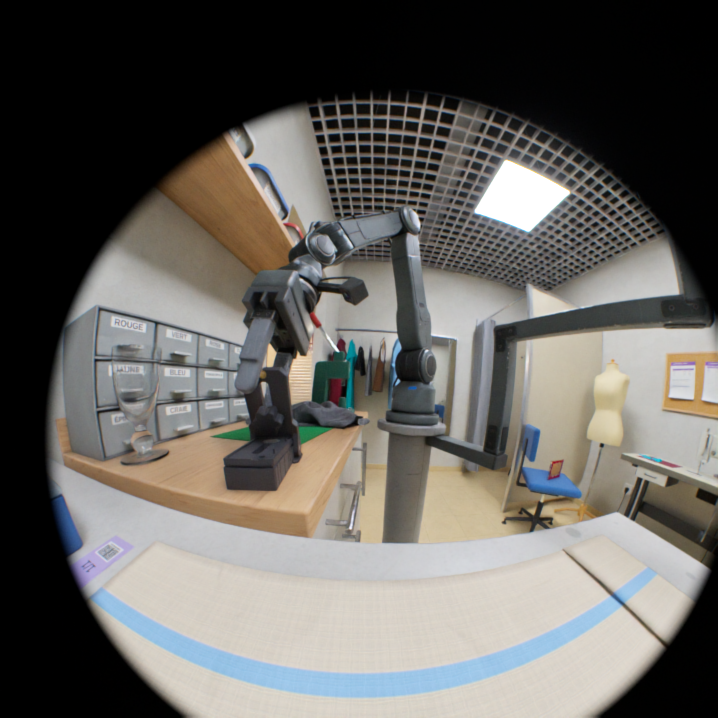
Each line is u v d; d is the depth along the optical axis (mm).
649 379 967
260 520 132
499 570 86
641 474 791
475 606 67
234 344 412
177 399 262
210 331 476
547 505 1795
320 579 78
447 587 78
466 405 2591
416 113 501
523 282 2087
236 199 244
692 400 600
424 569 91
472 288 2251
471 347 2430
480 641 51
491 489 2213
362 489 607
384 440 2628
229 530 98
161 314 285
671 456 785
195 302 382
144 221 133
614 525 108
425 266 2143
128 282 171
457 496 2036
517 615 59
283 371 180
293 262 182
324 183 900
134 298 200
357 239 257
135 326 149
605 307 137
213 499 127
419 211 1714
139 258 170
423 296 425
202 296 401
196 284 363
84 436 113
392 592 75
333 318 2035
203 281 383
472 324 2363
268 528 134
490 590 74
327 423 460
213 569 67
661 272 594
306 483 177
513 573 82
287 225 487
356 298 201
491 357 2086
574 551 88
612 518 118
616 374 1084
